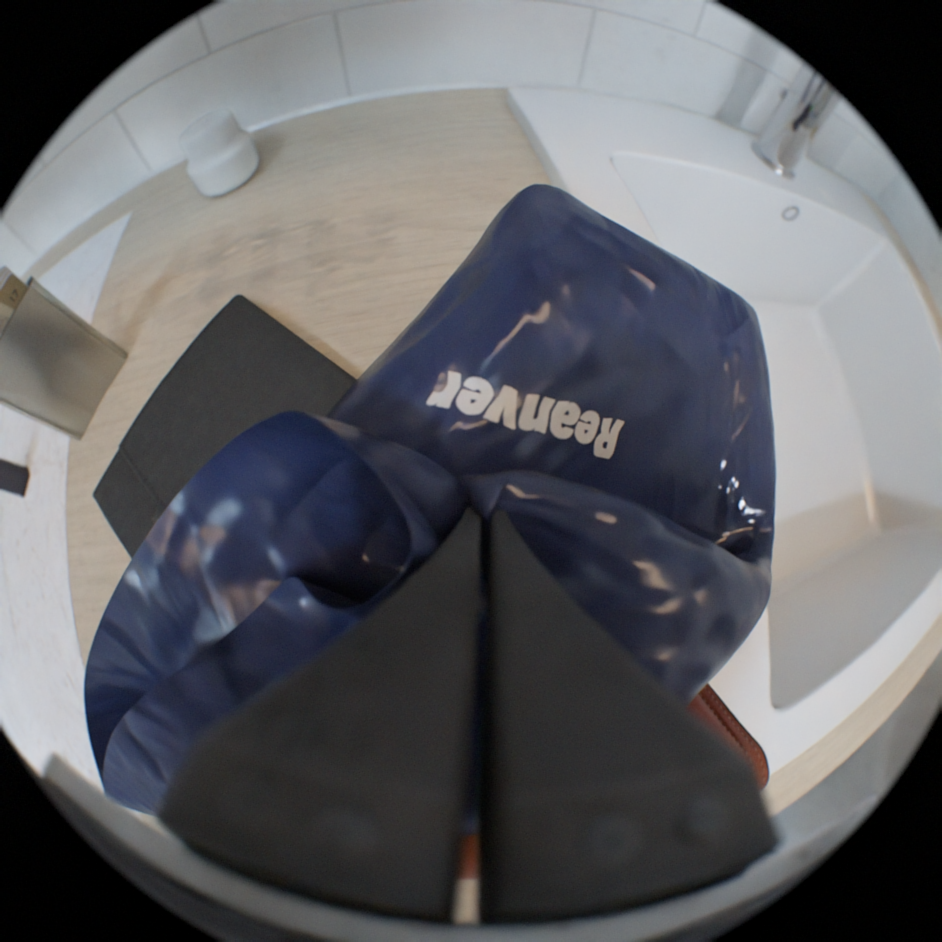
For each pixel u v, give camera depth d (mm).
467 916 123
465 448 116
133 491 154
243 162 193
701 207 250
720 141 219
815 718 131
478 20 169
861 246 251
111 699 100
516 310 111
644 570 85
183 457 157
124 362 183
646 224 186
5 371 97
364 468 112
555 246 110
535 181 211
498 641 53
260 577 111
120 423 176
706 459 139
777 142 189
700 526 149
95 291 197
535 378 113
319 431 97
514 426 116
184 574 103
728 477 140
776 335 399
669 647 79
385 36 176
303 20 137
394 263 195
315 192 208
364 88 227
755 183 211
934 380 213
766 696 137
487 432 115
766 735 132
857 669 136
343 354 184
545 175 213
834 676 137
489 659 56
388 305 189
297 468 106
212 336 169
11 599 147
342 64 196
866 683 133
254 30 129
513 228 114
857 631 164
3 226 133
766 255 304
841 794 373
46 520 162
